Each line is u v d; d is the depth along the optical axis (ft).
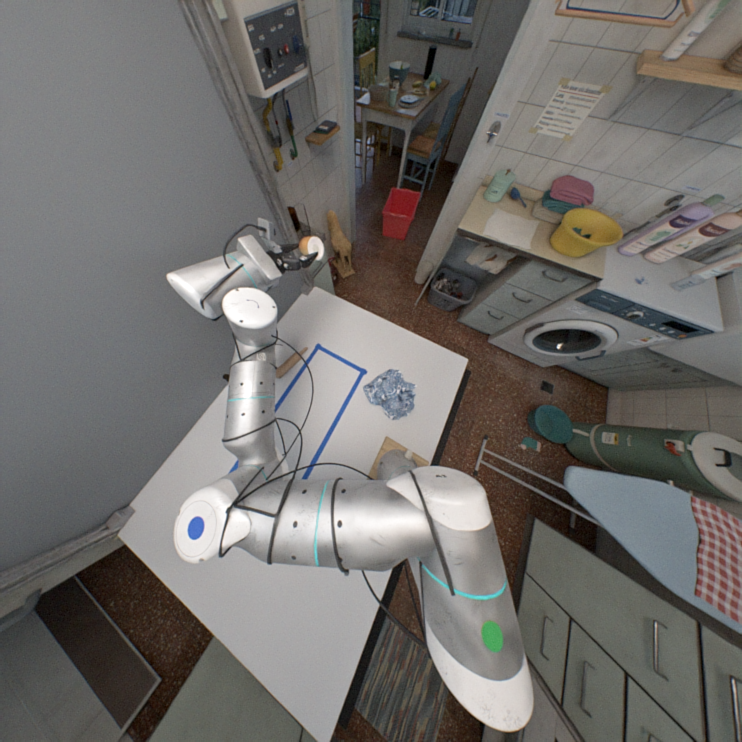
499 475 4.368
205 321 1.626
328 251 6.374
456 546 0.634
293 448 2.008
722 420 3.295
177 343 1.504
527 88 2.693
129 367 1.292
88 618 3.404
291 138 3.302
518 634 0.583
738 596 1.661
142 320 1.232
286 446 2.016
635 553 1.775
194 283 0.938
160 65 0.846
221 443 2.030
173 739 2.272
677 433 3.043
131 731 2.916
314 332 2.520
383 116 6.275
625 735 2.000
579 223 3.093
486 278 5.207
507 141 3.189
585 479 1.991
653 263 3.115
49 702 2.649
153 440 1.731
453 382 2.260
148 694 3.081
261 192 1.523
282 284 2.284
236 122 1.144
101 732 2.656
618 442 3.574
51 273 0.853
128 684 3.064
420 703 3.156
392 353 2.402
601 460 3.851
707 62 1.962
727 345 2.809
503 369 5.305
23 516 1.171
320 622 1.537
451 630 0.588
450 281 5.686
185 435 2.055
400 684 3.232
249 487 0.932
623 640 2.275
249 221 1.549
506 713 0.501
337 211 5.726
